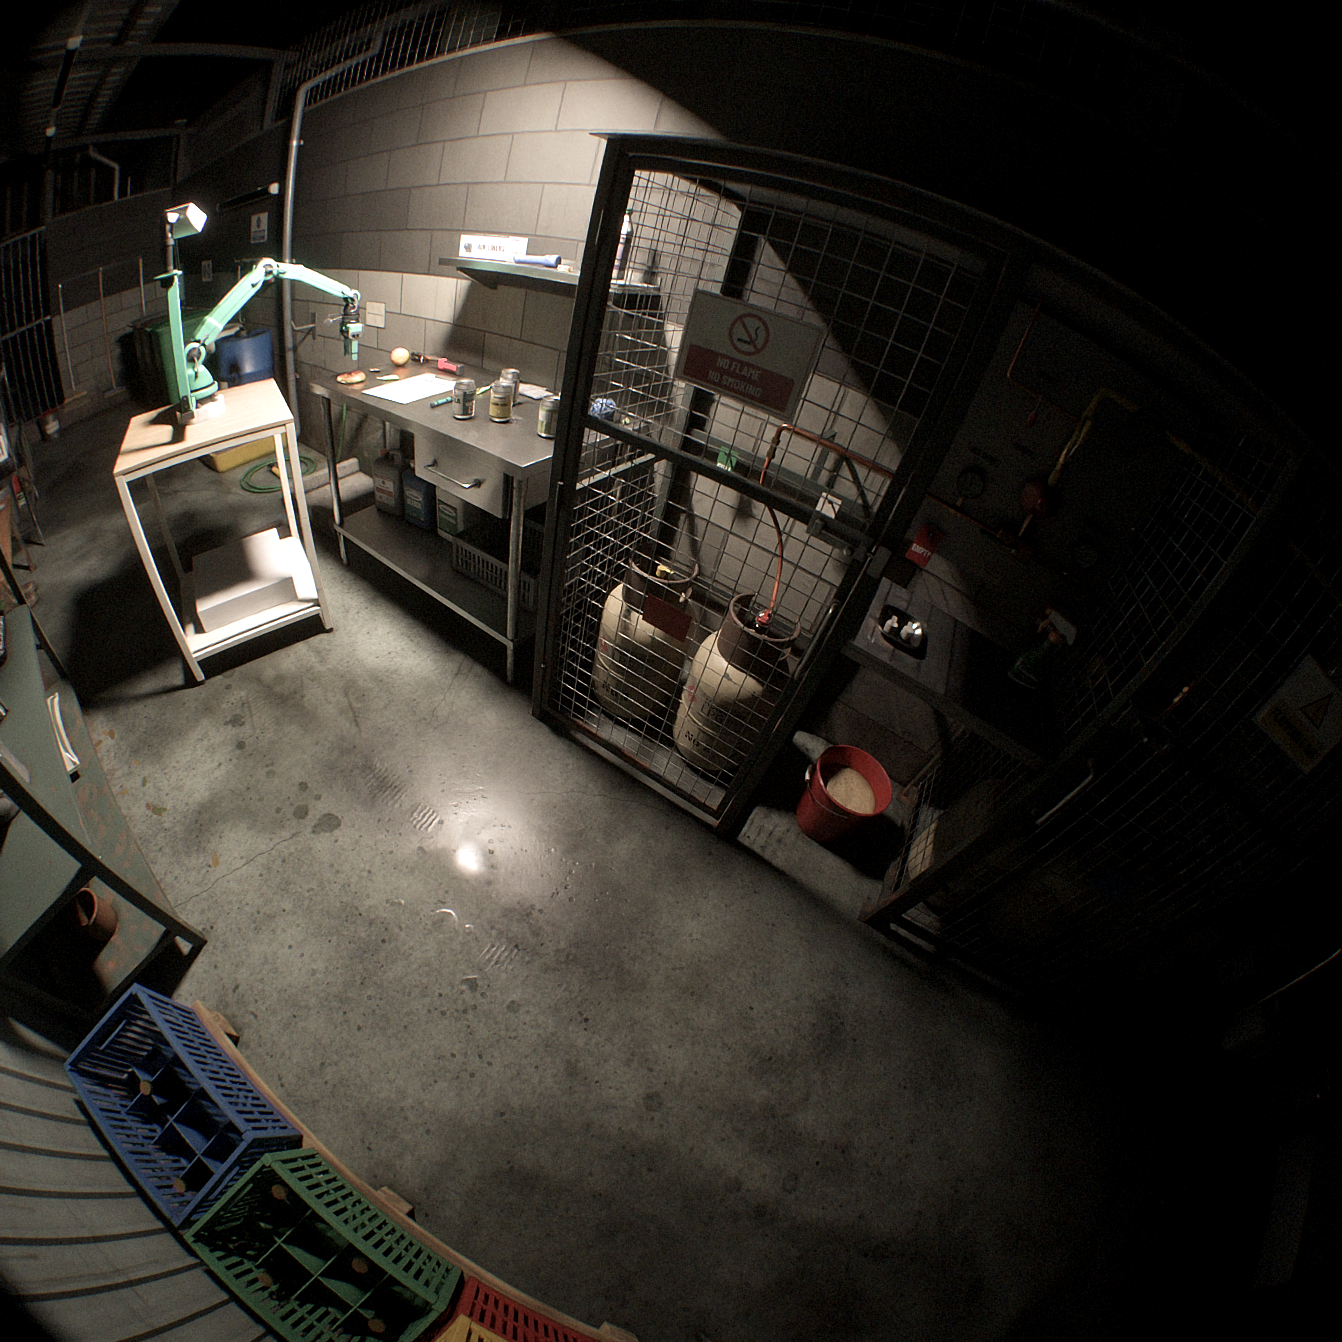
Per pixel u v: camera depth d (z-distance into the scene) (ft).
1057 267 1.529
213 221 6.804
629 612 5.030
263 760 4.429
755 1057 3.669
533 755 5.370
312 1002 3.108
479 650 6.235
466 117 3.796
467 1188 2.467
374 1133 2.561
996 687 3.589
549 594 4.504
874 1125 3.301
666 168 2.090
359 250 5.671
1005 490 3.405
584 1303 1.954
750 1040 3.773
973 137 2.259
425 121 3.963
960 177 2.547
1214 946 3.510
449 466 4.417
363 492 8.076
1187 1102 3.152
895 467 4.312
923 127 2.397
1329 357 1.369
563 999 3.737
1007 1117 3.335
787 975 4.257
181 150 5.924
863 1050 3.815
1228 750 3.540
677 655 5.321
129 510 3.107
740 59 2.554
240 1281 0.904
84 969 2.074
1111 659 3.943
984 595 4.479
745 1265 2.334
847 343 3.894
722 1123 3.222
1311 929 3.223
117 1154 1.130
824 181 1.819
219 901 3.350
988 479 3.437
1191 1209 1.938
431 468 4.560
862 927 4.732
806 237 3.482
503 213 4.506
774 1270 2.306
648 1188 2.752
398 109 3.918
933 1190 2.829
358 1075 2.840
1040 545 3.460
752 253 3.783
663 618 3.973
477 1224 2.275
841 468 4.586
